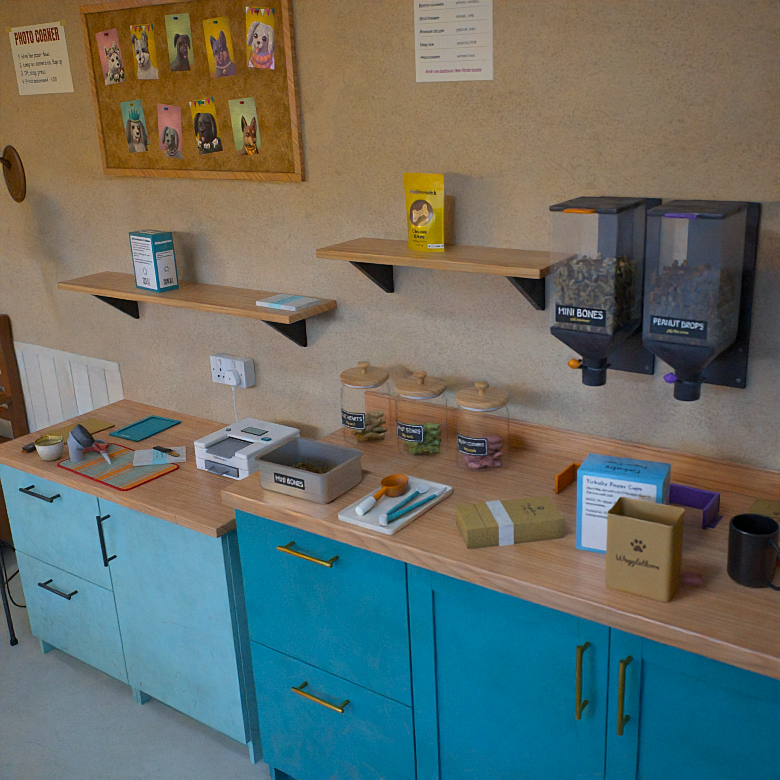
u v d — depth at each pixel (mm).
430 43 2143
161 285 2731
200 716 2617
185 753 2620
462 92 2134
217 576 2373
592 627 1678
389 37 2204
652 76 1873
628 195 1975
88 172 3010
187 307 2614
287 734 2328
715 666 1553
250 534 2179
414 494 2049
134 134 2808
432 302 2358
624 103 1922
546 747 1840
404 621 1960
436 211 2147
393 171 2310
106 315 3179
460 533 1890
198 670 2554
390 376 2512
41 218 3235
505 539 1837
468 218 2223
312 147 2438
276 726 2346
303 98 2408
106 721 2769
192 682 2590
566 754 1815
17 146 3194
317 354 2648
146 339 3088
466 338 2329
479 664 1881
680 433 2065
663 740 1669
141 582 2592
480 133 2137
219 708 2548
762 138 1786
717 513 1923
